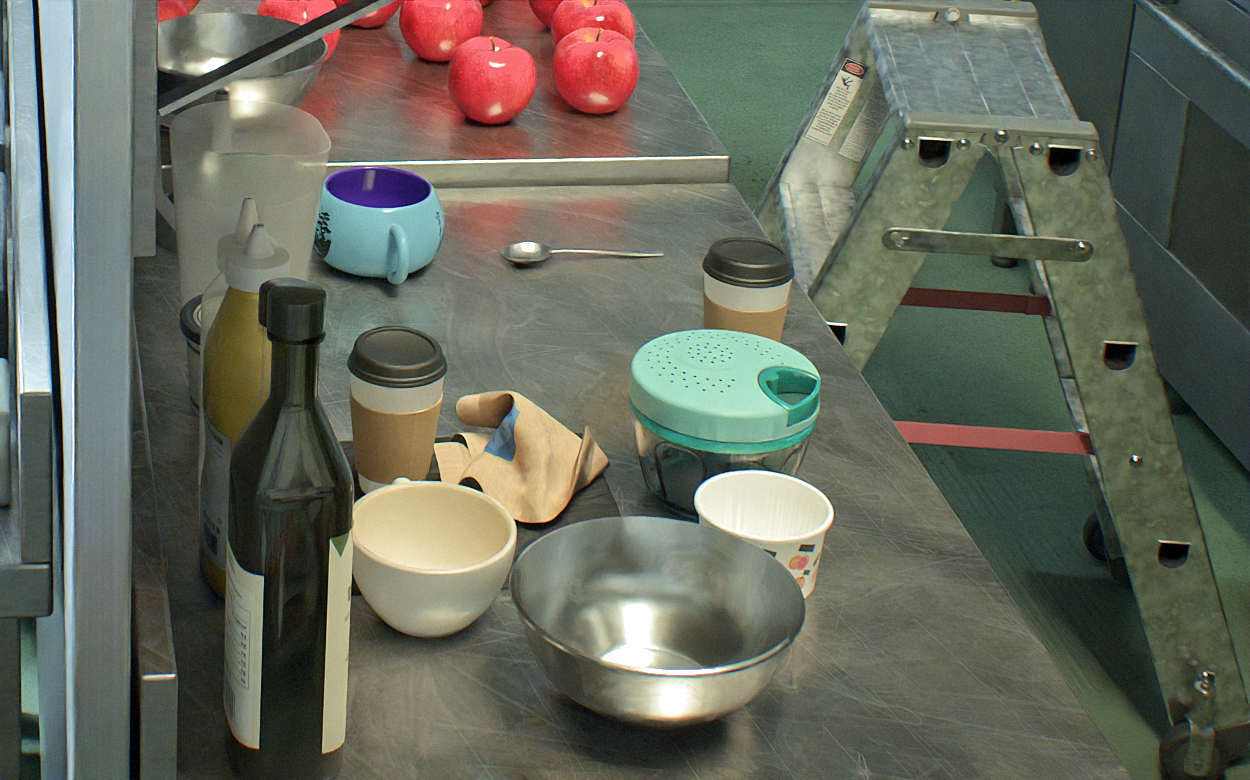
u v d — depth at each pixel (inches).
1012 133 109.14
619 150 91.58
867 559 67.94
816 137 126.35
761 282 74.47
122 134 50.41
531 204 88.81
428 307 80.97
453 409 74.77
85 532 53.33
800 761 59.54
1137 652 127.84
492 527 64.96
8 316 77.46
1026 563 135.28
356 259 81.87
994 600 66.31
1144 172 143.67
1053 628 129.57
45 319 66.73
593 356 78.27
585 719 60.74
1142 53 143.75
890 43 120.40
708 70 202.28
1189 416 151.37
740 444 67.48
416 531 65.79
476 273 83.44
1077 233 110.56
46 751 93.10
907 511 70.35
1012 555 135.98
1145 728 121.82
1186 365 138.86
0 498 66.96
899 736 60.60
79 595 53.82
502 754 59.34
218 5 104.27
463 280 82.91
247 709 57.01
